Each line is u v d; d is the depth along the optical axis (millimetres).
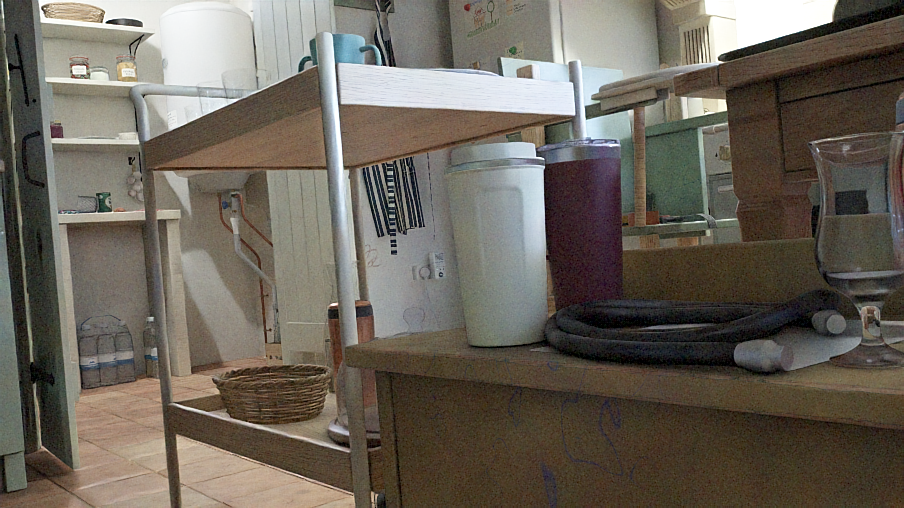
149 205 1397
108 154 4494
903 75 908
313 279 3127
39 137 2378
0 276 2201
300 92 972
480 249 711
